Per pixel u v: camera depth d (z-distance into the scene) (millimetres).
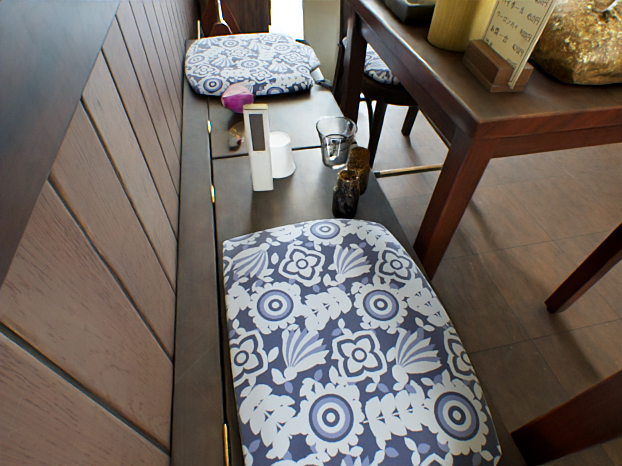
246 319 486
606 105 433
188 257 593
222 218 655
